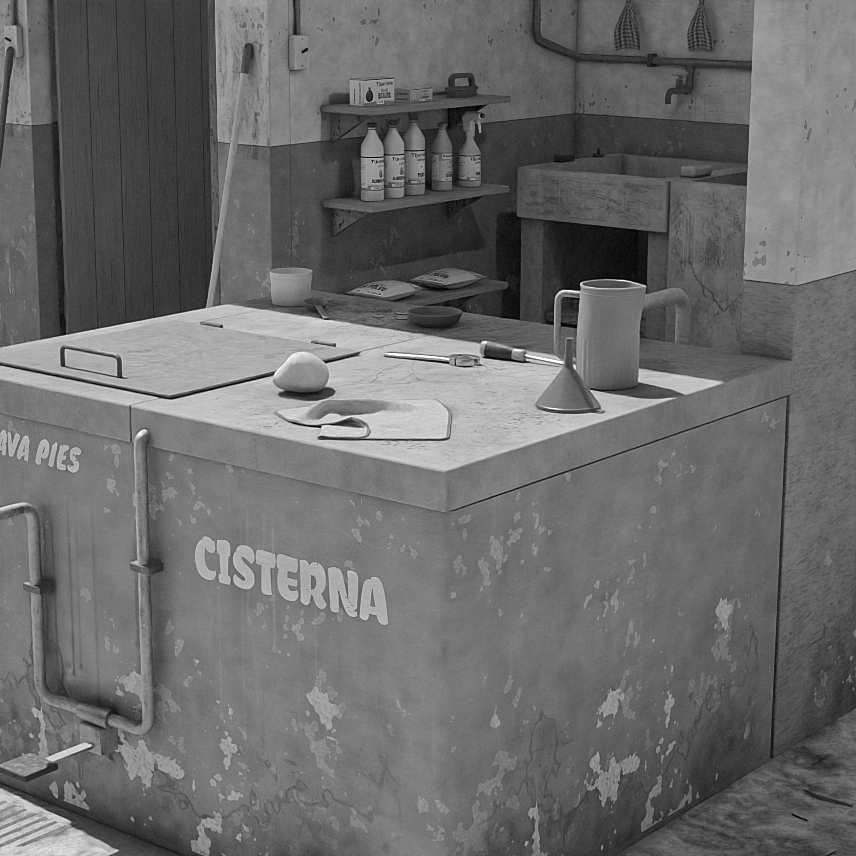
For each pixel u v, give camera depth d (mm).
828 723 4393
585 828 3663
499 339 4214
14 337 7598
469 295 7188
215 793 3668
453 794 3321
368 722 3391
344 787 3455
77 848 3786
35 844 3799
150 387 3712
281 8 6548
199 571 3585
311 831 3527
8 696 4004
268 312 4508
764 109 3949
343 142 6883
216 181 6787
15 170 7420
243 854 3650
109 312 7672
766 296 4022
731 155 7526
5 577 3941
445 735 3291
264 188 6651
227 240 6802
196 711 3660
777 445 4017
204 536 3562
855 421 4273
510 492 3317
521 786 3476
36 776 3649
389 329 4317
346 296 4714
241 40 6596
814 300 4047
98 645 3800
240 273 6791
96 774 3874
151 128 7667
